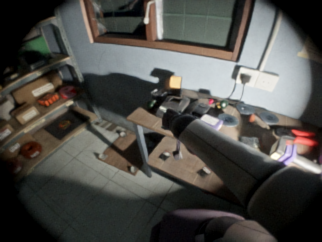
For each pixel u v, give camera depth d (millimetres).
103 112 1753
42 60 1022
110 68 1156
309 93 620
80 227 992
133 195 1200
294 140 605
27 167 1226
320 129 643
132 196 1193
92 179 1298
